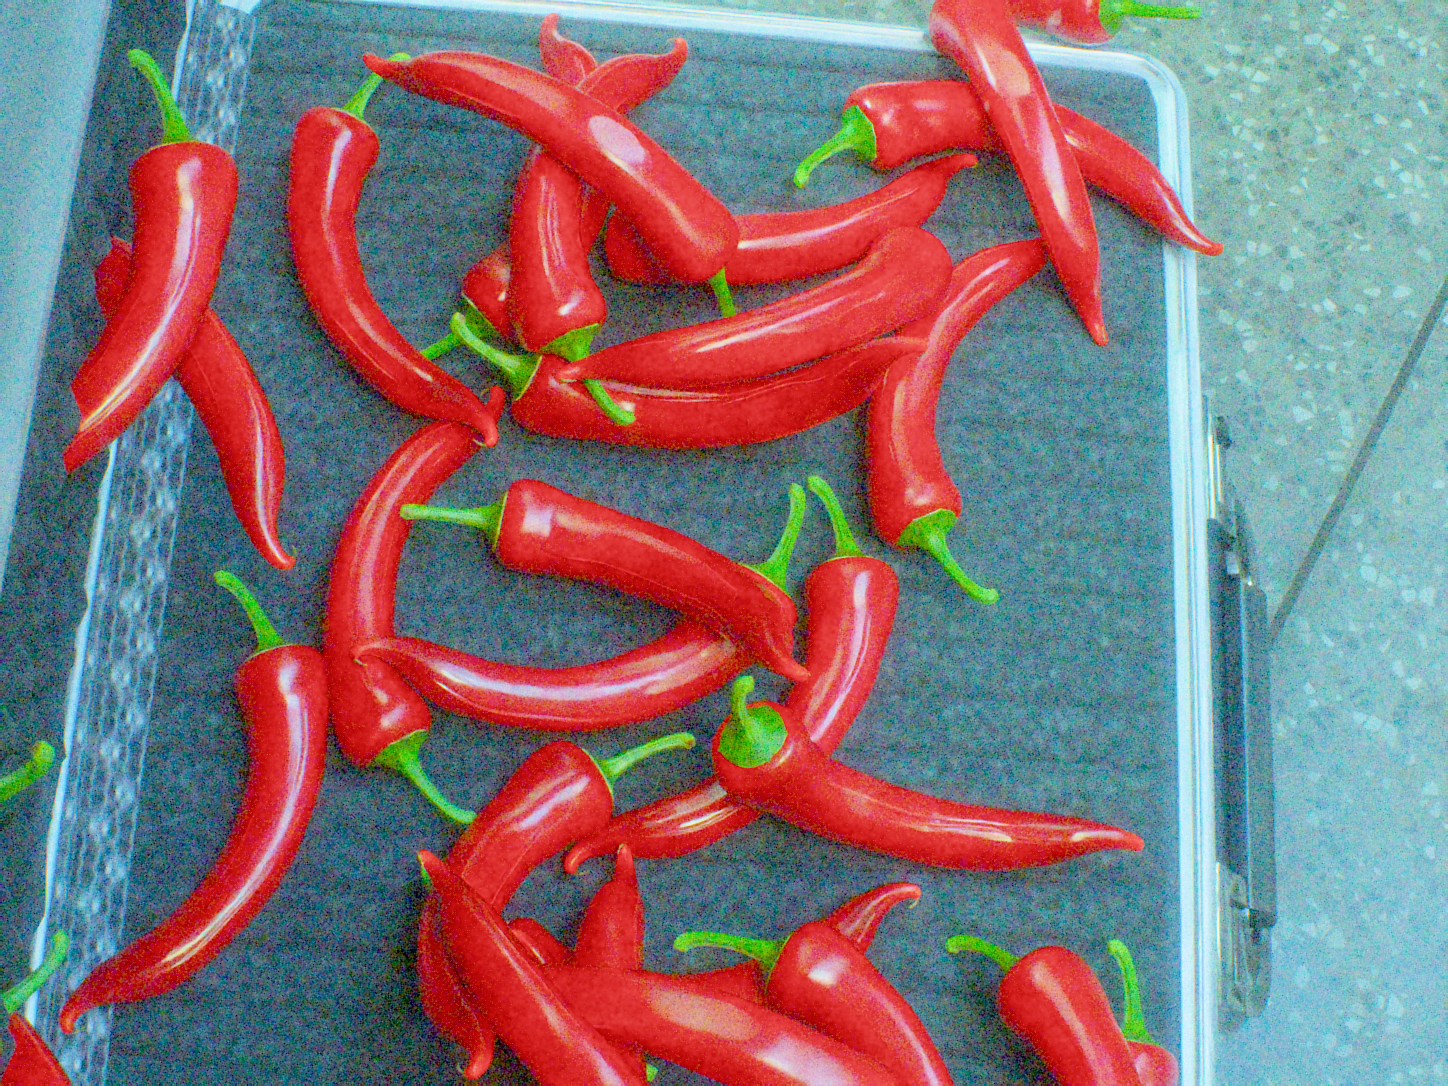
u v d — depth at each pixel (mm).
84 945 682
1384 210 920
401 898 703
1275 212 915
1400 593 856
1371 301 904
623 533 724
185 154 602
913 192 791
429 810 714
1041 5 837
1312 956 800
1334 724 834
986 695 745
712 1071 619
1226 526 784
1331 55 947
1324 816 820
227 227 610
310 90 808
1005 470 776
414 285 782
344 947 696
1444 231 919
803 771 679
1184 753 741
